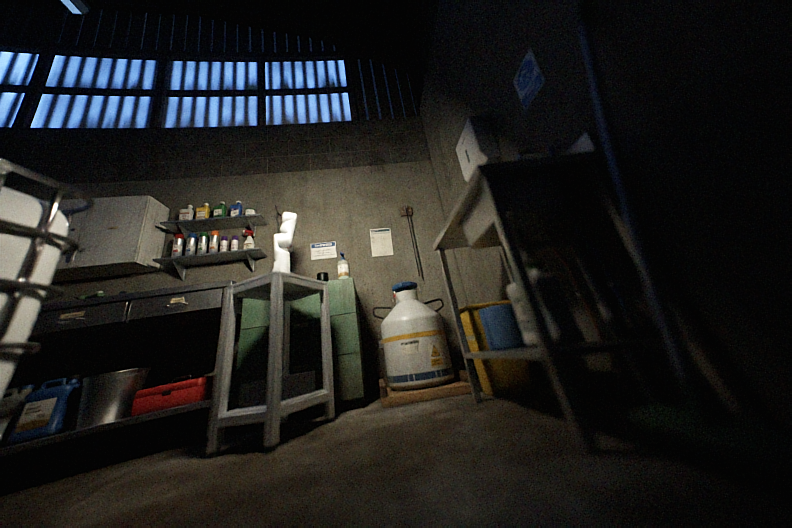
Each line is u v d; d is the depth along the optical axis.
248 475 0.926
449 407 1.372
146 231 2.450
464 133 1.873
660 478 0.590
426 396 1.640
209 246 2.504
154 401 1.745
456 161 2.408
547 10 1.273
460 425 1.049
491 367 1.516
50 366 2.235
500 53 1.630
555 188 1.061
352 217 2.822
